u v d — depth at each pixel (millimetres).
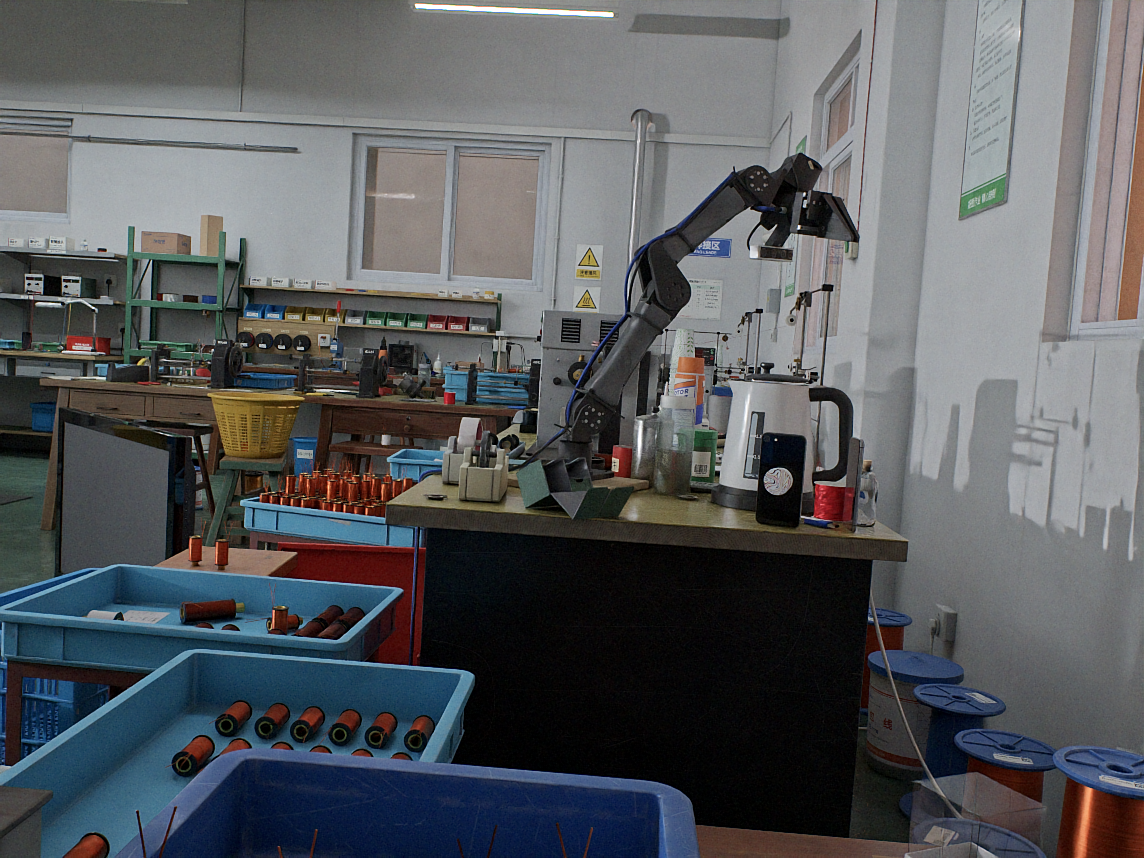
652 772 1600
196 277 7886
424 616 1605
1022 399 2495
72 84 7839
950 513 2971
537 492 1536
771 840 1066
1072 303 2387
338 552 2564
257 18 7720
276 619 1724
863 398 3462
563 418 2398
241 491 4940
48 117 7895
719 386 7119
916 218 3410
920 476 3287
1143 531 1885
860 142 3758
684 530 1501
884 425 3463
